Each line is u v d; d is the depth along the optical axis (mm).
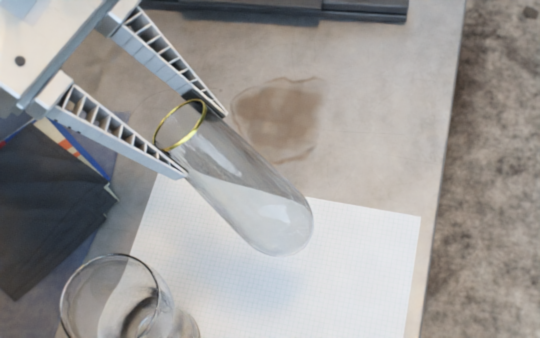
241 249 651
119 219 681
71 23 375
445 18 755
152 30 426
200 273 644
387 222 647
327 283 625
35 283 655
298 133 705
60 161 704
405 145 685
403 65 731
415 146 683
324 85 731
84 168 701
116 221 681
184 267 648
